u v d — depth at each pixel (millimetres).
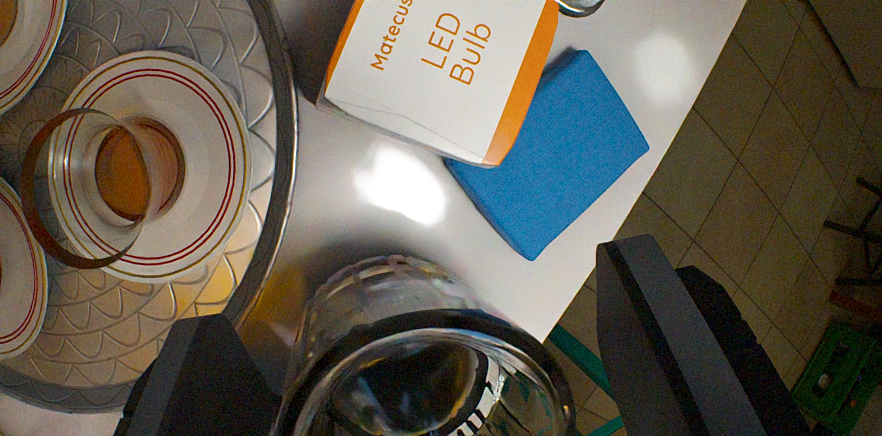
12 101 186
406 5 138
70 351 238
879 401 1648
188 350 60
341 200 263
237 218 230
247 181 227
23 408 236
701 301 56
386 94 143
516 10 146
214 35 227
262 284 245
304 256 264
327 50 244
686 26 289
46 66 204
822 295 1687
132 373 250
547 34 150
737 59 1348
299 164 253
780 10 1358
